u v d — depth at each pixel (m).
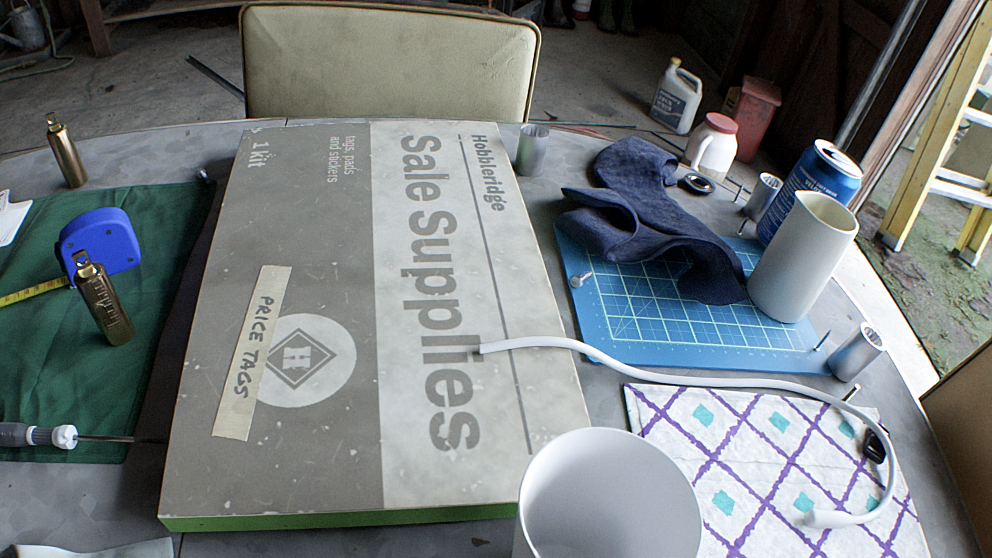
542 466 0.267
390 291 0.419
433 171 0.507
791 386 0.420
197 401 0.362
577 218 0.486
